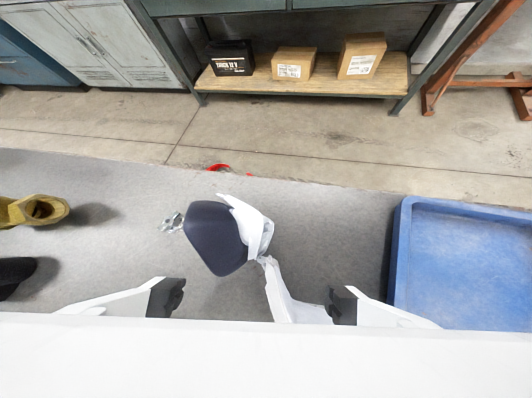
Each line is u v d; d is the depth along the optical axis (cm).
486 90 138.2
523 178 106.3
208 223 13.9
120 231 28.3
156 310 7.4
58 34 134.2
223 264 15.4
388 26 127.2
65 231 29.4
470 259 21.3
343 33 136.1
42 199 27.8
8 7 121.0
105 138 163.2
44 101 200.4
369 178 117.1
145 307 7.3
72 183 33.8
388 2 77.3
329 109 147.6
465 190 107.0
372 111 141.6
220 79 146.2
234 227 15.5
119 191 31.7
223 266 15.5
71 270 26.4
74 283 25.6
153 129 160.6
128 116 172.5
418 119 133.4
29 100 204.8
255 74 143.9
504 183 106.3
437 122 130.3
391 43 136.9
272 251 24.5
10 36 142.7
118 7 109.2
